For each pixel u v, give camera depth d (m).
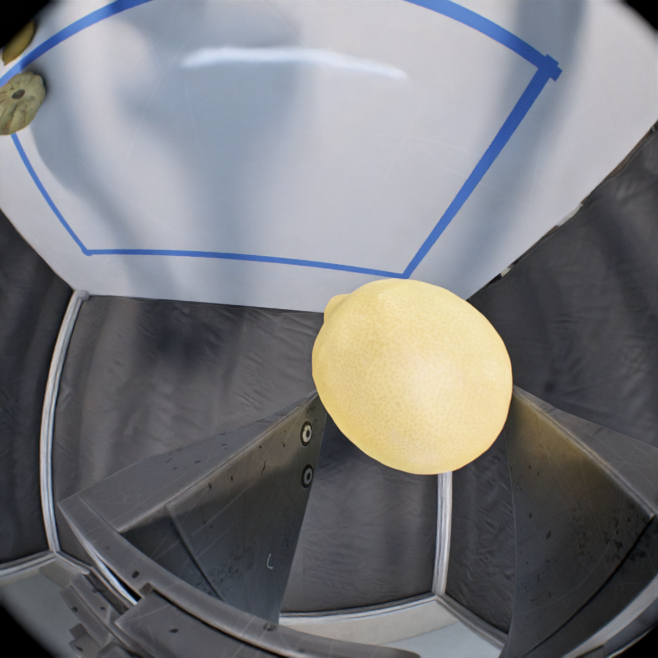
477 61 0.153
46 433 0.397
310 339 0.713
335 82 0.203
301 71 0.188
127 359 0.593
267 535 0.052
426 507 0.594
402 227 0.426
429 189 0.344
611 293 0.266
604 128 0.160
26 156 0.152
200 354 0.634
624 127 0.137
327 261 0.525
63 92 0.105
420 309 0.062
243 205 0.377
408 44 0.152
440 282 0.586
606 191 0.239
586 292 0.314
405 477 0.627
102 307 0.615
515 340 0.493
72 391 0.505
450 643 0.586
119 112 0.181
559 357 0.367
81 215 0.325
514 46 0.119
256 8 0.109
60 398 0.478
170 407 0.572
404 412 0.057
